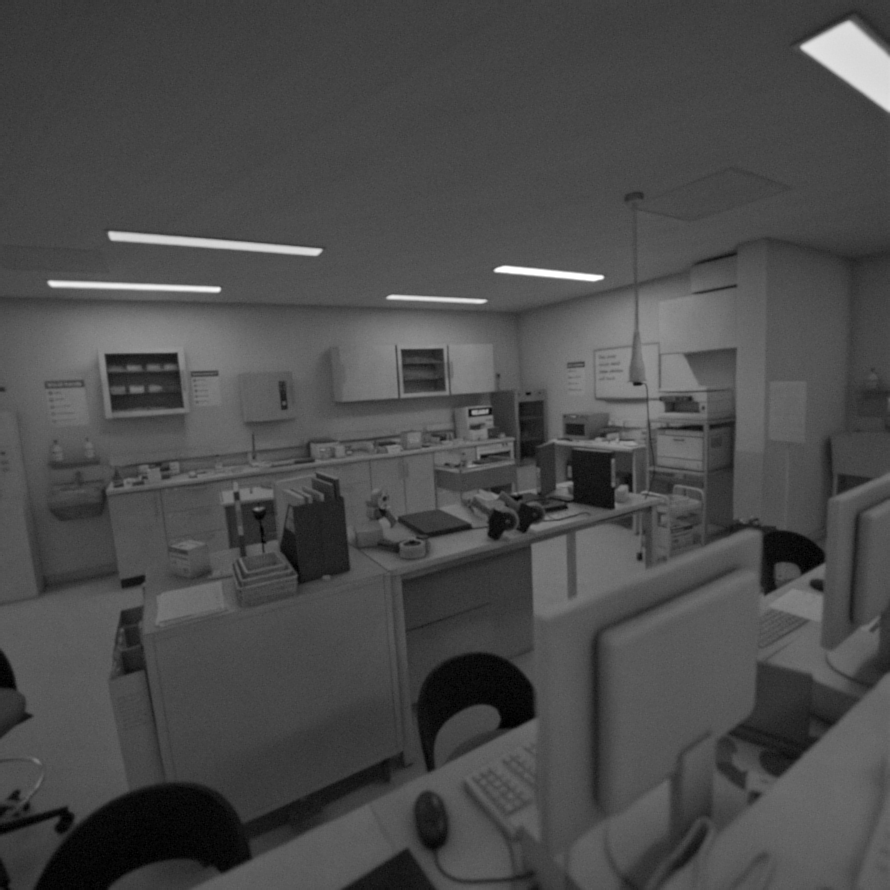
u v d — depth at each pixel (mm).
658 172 2345
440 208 2690
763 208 2935
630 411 5442
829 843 549
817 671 1121
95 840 935
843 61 1488
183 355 4513
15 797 1845
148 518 4231
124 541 4148
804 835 562
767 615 1530
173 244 3010
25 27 1186
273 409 5030
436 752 2129
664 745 635
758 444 3804
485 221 2950
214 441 5006
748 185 2547
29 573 4048
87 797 1948
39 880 863
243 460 5149
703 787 680
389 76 1508
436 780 993
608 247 3688
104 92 1479
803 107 1788
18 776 2070
